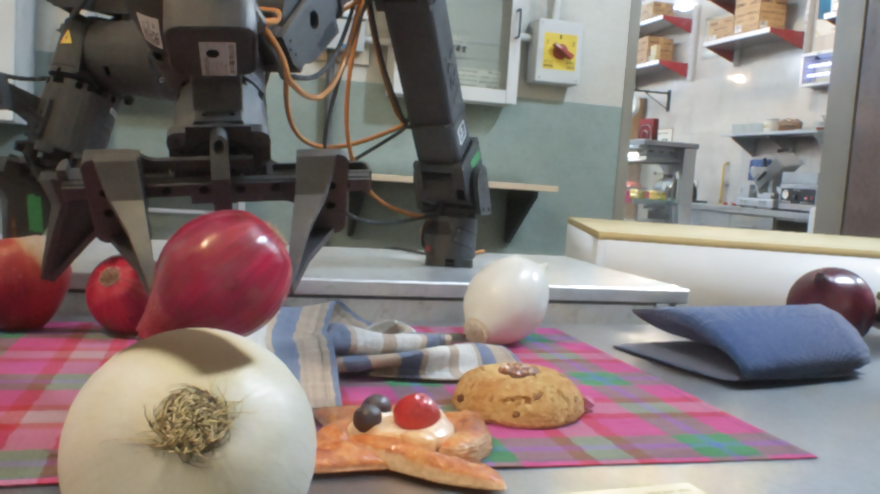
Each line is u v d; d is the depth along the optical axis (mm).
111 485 251
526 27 2568
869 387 639
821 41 5976
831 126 3101
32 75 2185
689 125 7586
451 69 859
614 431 477
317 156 454
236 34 426
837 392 615
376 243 2513
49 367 533
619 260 1657
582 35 2531
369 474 386
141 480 249
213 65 449
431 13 797
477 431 415
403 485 375
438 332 736
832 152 3091
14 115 2011
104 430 252
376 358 550
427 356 565
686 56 7680
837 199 3057
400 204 2521
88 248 905
